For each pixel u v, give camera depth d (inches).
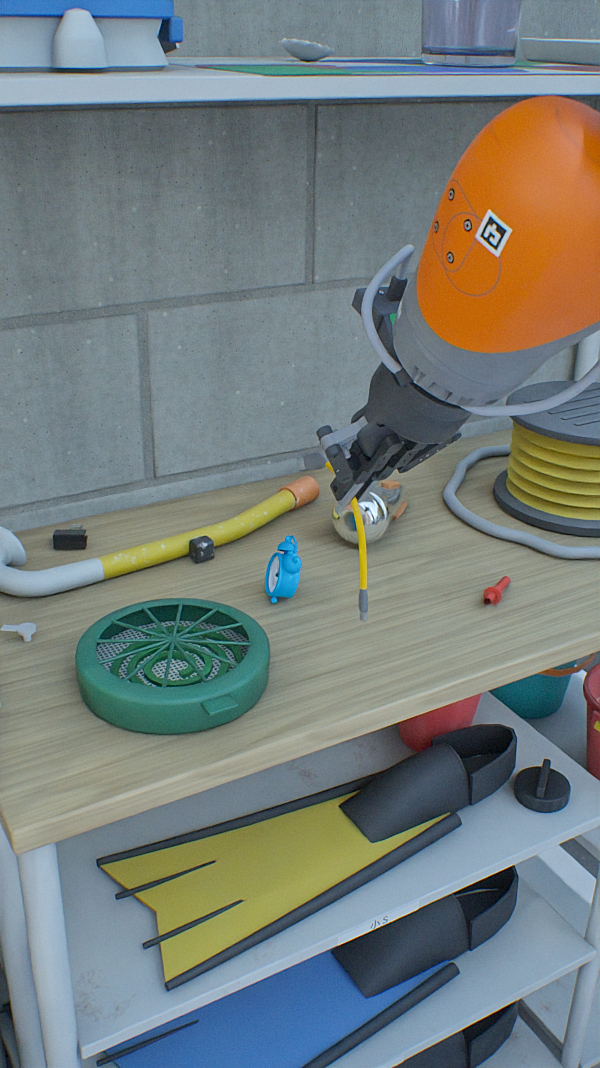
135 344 42.96
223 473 47.80
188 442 46.08
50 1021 31.64
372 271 47.39
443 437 29.50
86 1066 41.59
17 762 30.05
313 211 44.88
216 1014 43.51
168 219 41.57
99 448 44.01
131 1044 42.23
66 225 39.60
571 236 21.78
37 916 29.69
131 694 30.88
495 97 47.23
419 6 43.34
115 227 40.60
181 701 30.72
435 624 37.38
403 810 41.03
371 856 39.94
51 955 30.46
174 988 34.82
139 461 45.23
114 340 42.42
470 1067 50.37
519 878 51.31
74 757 30.31
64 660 34.83
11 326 40.25
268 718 32.19
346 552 42.25
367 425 29.83
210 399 45.79
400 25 43.25
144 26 28.41
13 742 30.86
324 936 36.95
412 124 45.41
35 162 38.11
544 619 37.84
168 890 38.35
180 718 30.97
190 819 42.21
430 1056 49.36
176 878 38.88
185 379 44.78
